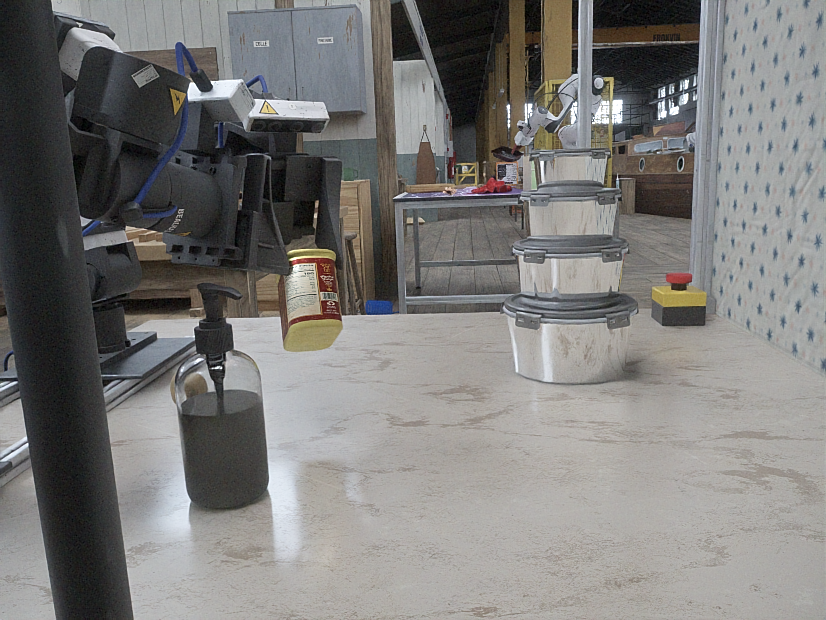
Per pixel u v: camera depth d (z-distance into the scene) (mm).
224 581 475
